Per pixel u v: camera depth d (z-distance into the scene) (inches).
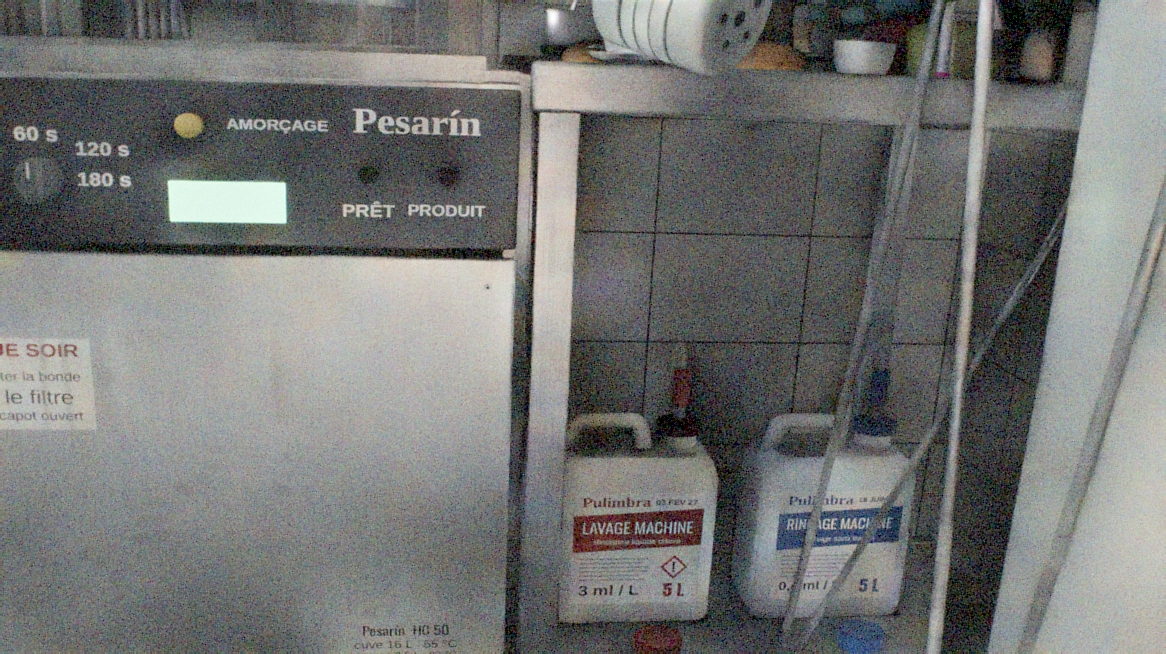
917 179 71.90
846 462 53.30
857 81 42.10
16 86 38.02
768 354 74.34
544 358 45.23
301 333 41.85
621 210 70.42
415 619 45.89
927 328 75.04
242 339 41.67
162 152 39.22
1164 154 17.81
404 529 44.64
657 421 53.73
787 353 74.47
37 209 39.32
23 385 41.25
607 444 54.06
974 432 73.38
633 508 52.16
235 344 41.70
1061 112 43.31
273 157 39.70
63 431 41.96
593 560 52.74
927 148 71.36
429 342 42.48
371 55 41.13
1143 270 16.48
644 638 51.34
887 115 42.60
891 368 75.61
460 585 45.64
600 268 71.38
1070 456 20.13
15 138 38.53
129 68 40.33
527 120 65.56
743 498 56.42
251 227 40.34
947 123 42.97
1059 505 20.45
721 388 74.69
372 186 40.38
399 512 44.40
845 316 74.14
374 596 45.38
